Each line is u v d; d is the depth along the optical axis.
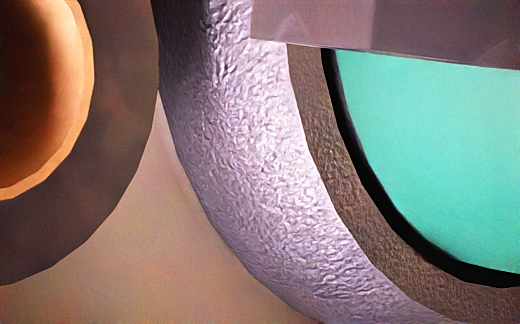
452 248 0.220
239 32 0.197
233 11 0.197
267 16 0.085
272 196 0.206
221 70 0.199
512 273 0.248
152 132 0.215
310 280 0.215
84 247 0.208
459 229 0.210
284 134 0.201
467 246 0.214
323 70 0.202
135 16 0.187
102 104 0.184
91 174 0.184
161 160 0.217
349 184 0.207
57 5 0.181
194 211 0.222
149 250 0.217
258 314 0.233
